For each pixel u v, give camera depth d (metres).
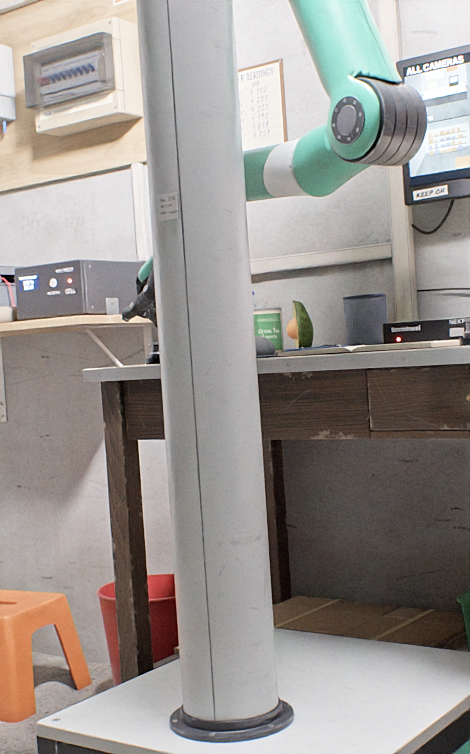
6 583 2.814
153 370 1.745
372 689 1.391
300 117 2.192
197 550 1.252
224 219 1.243
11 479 2.777
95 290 2.277
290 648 1.606
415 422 1.499
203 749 1.219
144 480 2.506
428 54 1.938
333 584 2.217
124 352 2.518
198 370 1.240
